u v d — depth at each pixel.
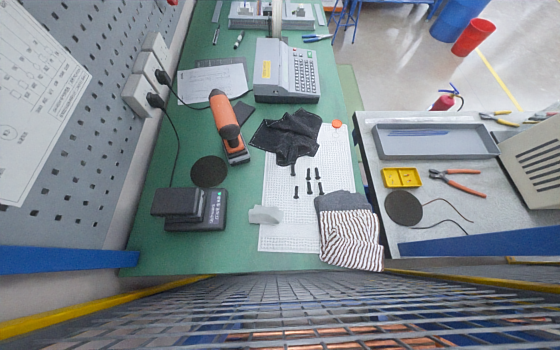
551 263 1.134
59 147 0.346
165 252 0.539
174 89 0.800
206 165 0.653
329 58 0.925
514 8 2.854
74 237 0.370
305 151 0.675
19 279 0.328
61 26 0.352
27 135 0.300
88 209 0.399
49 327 0.305
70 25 0.368
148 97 0.531
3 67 0.275
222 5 1.084
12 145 0.283
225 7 1.076
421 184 0.661
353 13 2.619
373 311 1.124
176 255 0.537
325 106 0.794
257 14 1.020
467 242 0.376
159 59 0.600
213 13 1.047
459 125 0.770
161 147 0.681
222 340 0.674
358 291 0.577
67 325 0.323
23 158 0.295
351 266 0.520
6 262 0.268
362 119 0.798
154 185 0.621
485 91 2.068
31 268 0.295
